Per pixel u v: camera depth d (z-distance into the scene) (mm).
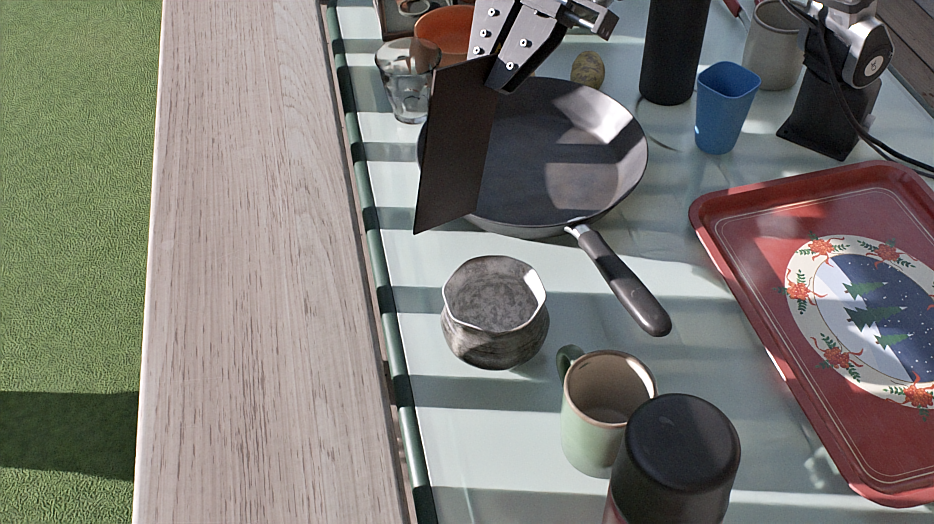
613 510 559
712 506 509
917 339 875
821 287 925
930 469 778
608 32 682
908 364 855
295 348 494
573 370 756
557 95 1120
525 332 822
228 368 486
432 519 763
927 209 989
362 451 448
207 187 589
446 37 1247
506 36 718
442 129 724
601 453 743
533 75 1143
